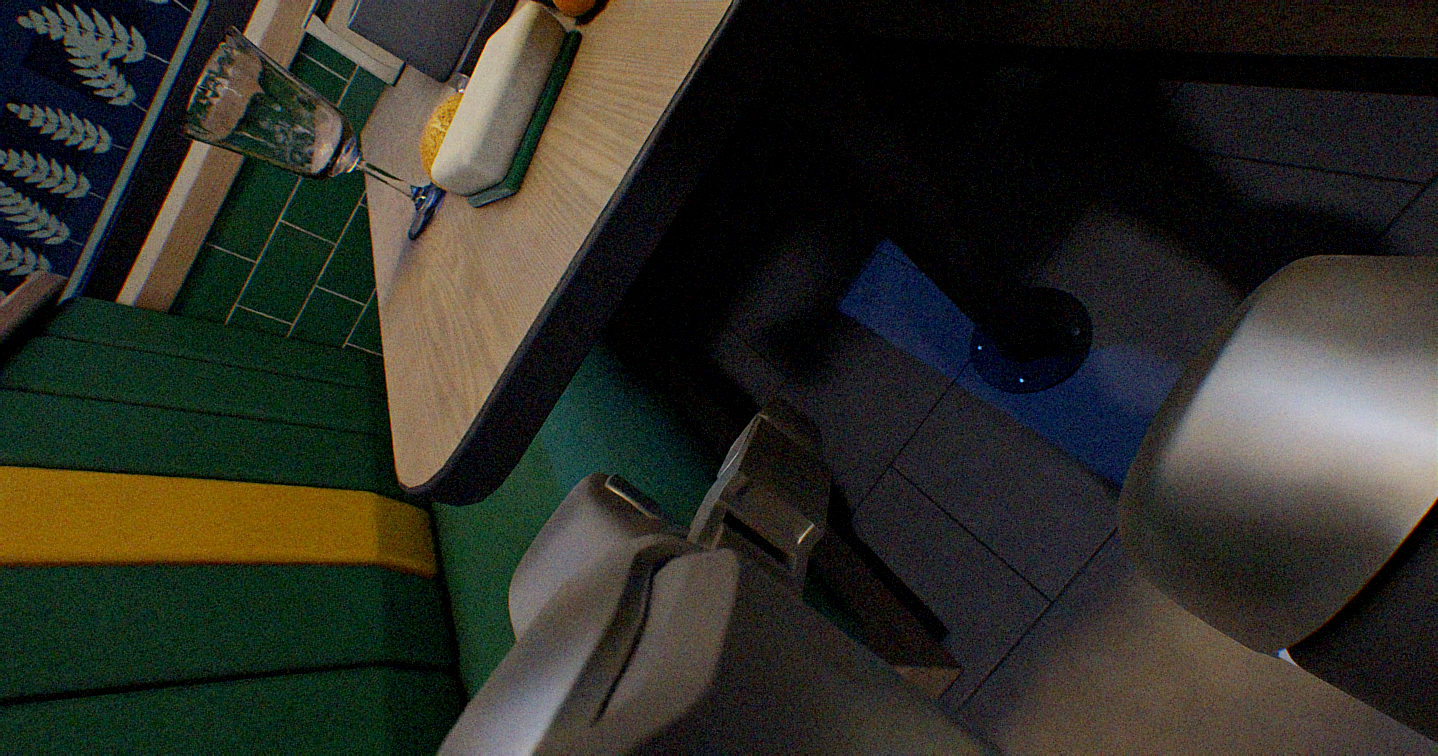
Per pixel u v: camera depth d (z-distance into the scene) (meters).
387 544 0.858
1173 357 0.731
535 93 0.337
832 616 0.480
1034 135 0.976
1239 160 0.757
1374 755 0.529
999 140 1.021
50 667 0.551
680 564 0.066
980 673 0.758
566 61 0.345
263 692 0.606
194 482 0.797
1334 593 0.104
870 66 1.329
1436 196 0.625
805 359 1.160
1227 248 0.732
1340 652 0.109
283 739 0.578
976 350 0.910
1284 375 0.113
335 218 1.187
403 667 0.724
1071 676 0.691
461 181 0.345
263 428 0.948
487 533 0.841
